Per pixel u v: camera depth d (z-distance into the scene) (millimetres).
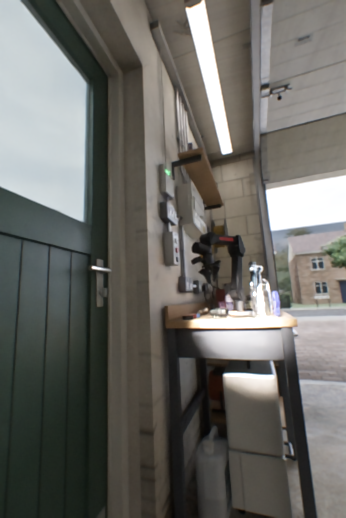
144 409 931
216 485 973
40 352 689
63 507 709
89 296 906
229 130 2409
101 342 934
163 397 1022
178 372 1055
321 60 1557
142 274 1022
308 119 2073
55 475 694
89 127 1038
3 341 594
